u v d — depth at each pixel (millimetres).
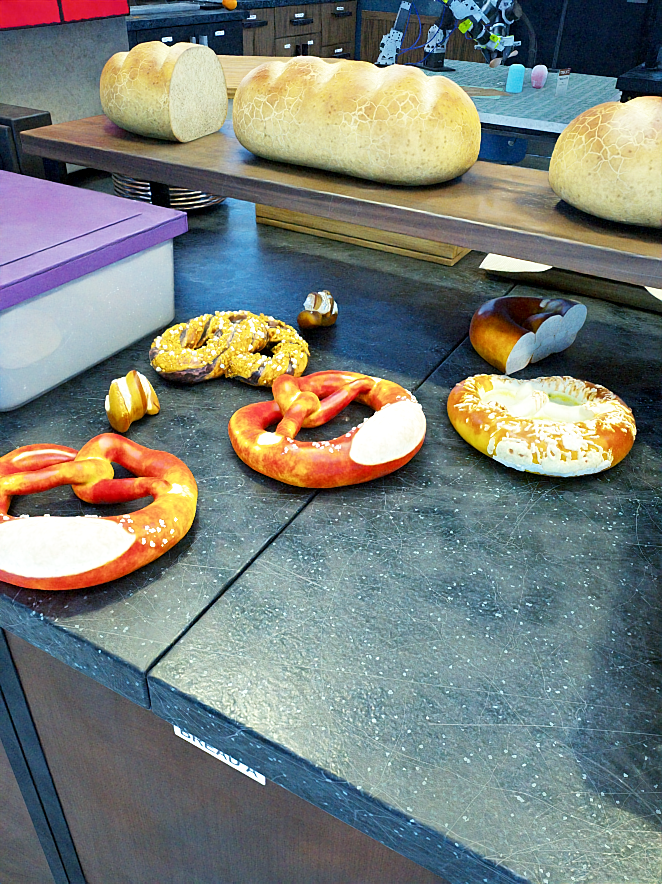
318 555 485
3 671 583
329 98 654
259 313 792
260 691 396
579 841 336
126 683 419
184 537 495
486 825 340
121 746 545
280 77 679
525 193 674
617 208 573
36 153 803
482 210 626
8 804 773
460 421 592
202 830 548
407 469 568
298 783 377
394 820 348
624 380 699
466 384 623
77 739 582
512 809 347
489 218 608
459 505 534
